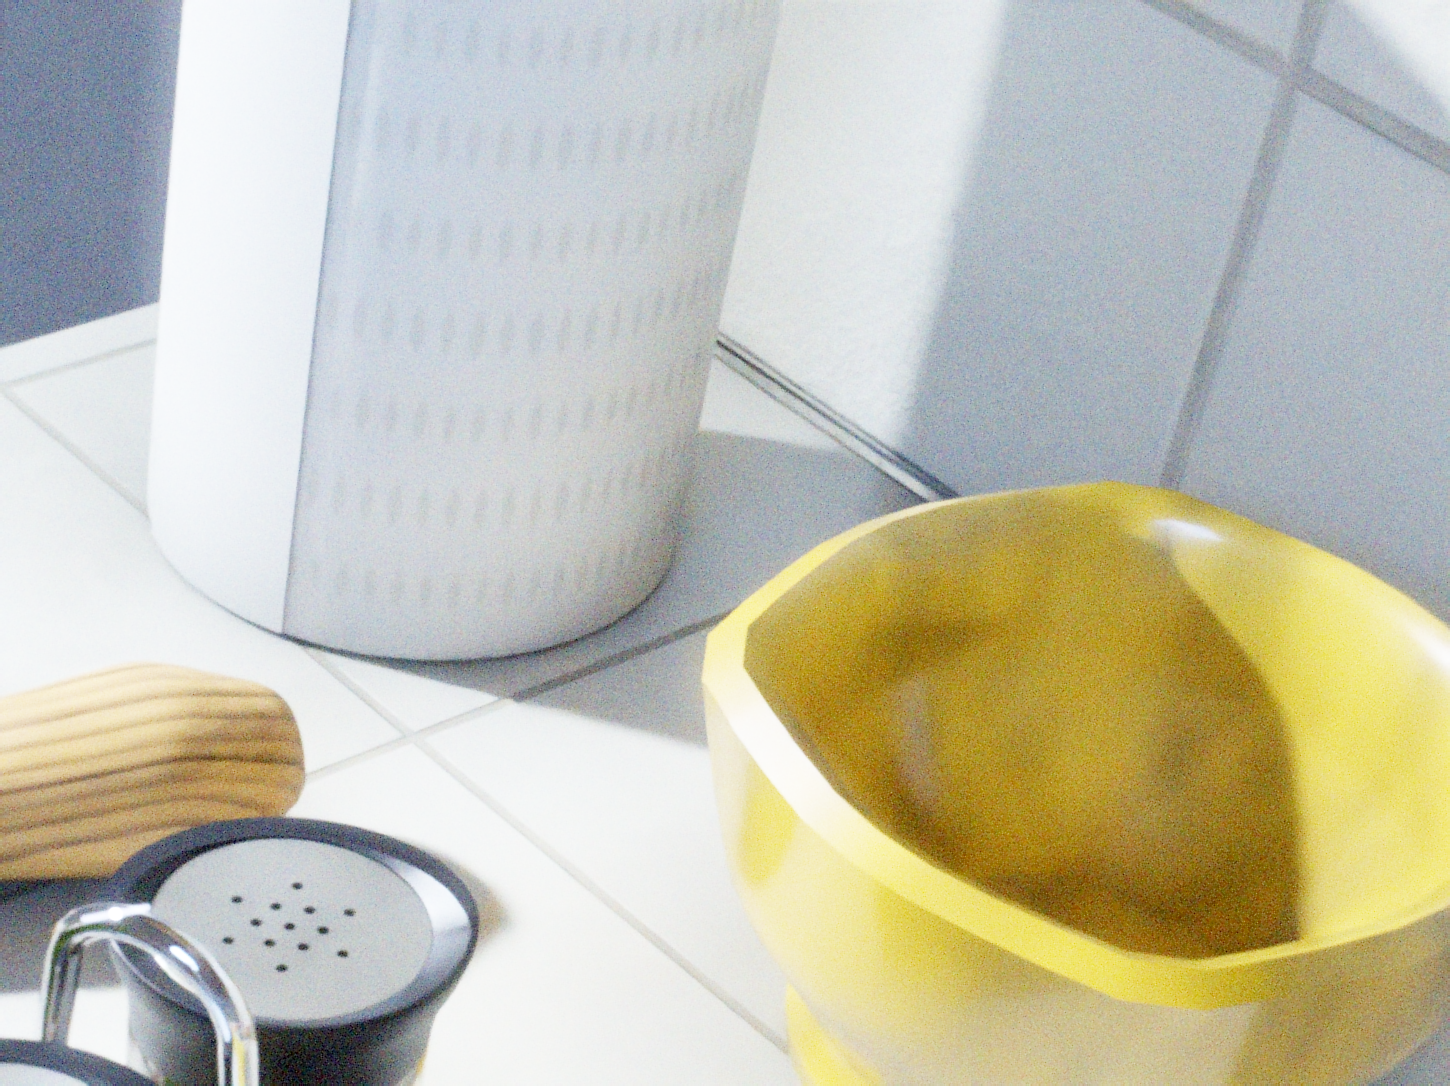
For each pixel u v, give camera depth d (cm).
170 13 113.7
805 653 59.5
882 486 78.3
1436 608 68.3
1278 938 62.9
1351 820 62.6
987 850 64.8
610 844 66.7
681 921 65.2
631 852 66.6
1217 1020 52.6
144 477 74.6
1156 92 69.1
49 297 126.2
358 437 66.8
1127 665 64.5
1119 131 70.2
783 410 80.3
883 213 76.4
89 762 61.2
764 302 80.6
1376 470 68.2
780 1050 62.6
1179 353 71.2
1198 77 68.1
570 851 66.4
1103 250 71.8
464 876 65.4
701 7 62.2
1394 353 66.8
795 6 76.2
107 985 61.5
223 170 64.9
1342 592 62.0
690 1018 63.0
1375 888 61.5
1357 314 67.2
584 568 70.4
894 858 53.8
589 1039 62.2
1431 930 54.2
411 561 68.7
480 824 66.7
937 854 64.2
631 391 67.8
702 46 62.9
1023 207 73.1
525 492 68.1
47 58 120.4
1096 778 64.9
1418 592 68.5
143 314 79.9
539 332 65.5
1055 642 64.3
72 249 123.7
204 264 66.7
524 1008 62.6
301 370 66.2
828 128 76.8
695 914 65.4
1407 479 67.7
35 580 71.0
